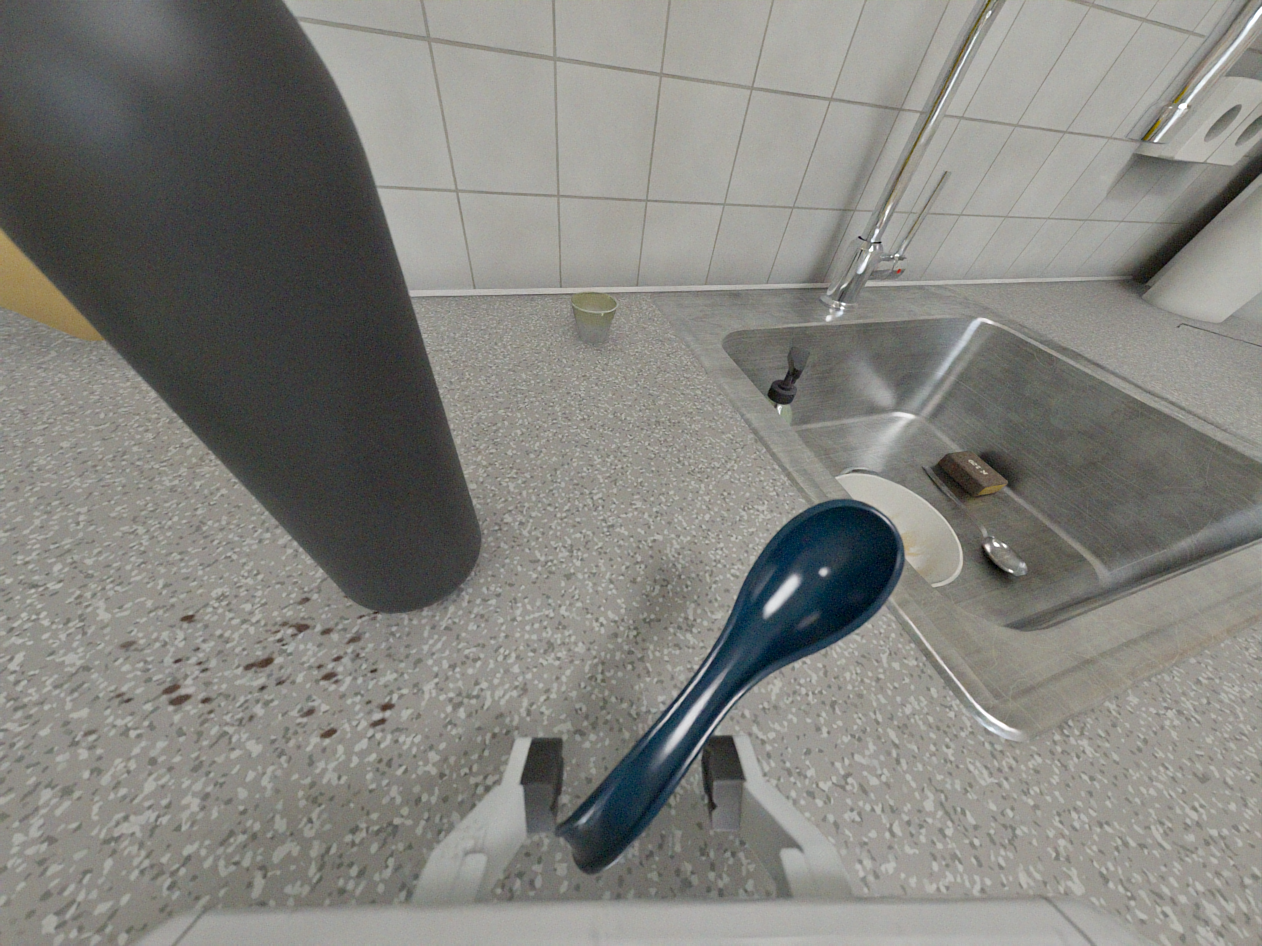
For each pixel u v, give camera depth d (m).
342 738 0.164
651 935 0.074
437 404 0.149
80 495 0.228
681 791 0.164
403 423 0.130
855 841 0.159
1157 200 0.688
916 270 0.634
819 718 0.189
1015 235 0.646
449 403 0.319
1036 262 0.707
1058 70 0.479
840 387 0.599
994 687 0.206
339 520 0.137
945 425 0.648
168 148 0.068
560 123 0.372
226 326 0.087
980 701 0.199
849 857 0.156
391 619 0.199
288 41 0.078
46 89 0.060
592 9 0.328
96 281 0.077
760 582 0.149
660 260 0.495
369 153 0.348
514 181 0.393
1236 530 0.396
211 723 0.163
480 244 0.423
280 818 0.146
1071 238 0.690
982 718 0.195
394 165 0.358
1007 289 0.691
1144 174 0.637
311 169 0.083
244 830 0.143
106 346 0.321
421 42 0.313
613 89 0.367
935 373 0.636
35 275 0.235
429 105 0.338
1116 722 0.203
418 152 0.357
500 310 0.437
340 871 0.139
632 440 0.312
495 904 0.080
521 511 0.253
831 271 0.586
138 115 0.065
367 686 0.178
